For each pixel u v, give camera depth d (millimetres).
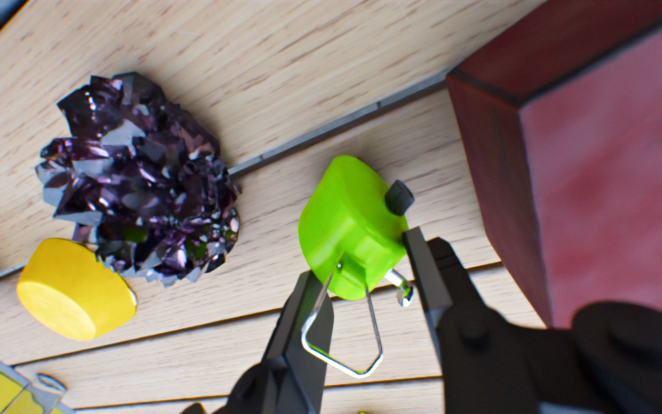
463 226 121
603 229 58
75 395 304
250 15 91
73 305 159
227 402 55
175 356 223
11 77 116
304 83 100
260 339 192
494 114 61
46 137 129
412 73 93
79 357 251
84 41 104
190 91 108
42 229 164
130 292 182
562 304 70
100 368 257
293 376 62
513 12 81
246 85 103
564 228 60
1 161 141
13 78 116
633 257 60
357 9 86
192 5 92
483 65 74
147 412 296
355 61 94
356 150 110
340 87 99
